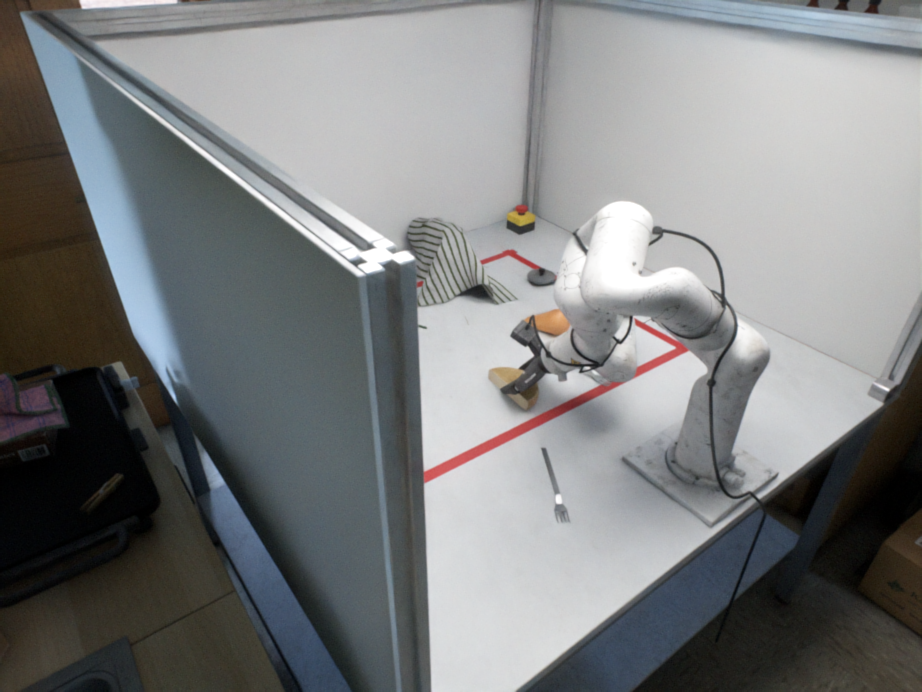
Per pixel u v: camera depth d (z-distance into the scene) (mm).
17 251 1975
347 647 846
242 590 1947
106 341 2249
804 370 1548
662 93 1719
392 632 653
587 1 1812
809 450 1327
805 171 1493
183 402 1329
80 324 2173
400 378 501
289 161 1683
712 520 1158
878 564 1879
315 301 504
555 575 1079
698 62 1611
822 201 1486
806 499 2038
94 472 1011
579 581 1070
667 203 1822
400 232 2002
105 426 1097
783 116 1491
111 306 2203
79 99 1055
